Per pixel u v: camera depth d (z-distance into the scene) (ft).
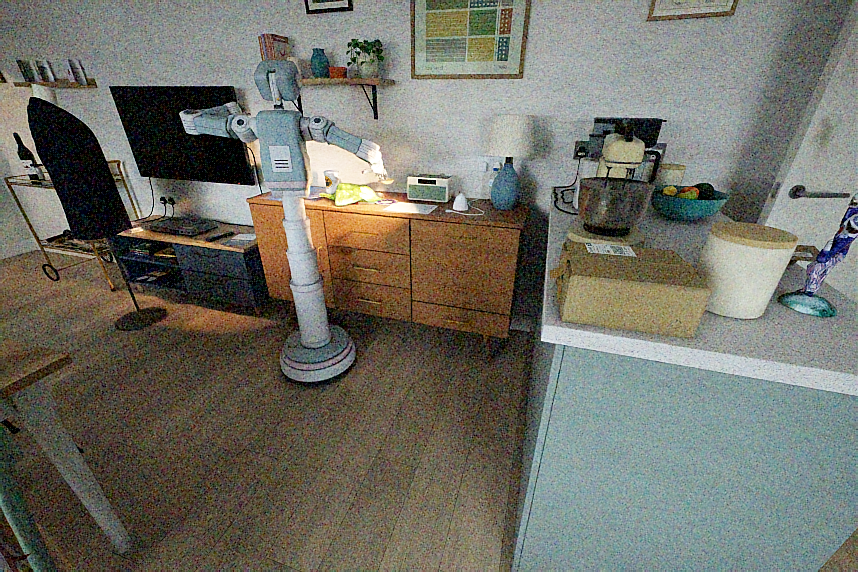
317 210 6.209
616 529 2.960
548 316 2.438
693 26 4.871
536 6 5.266
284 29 6.451
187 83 7.488
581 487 2.874
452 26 5.649
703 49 4.939
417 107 6.350
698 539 2.747
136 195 9.311
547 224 6.555
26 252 11.348
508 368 6.528
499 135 5.377
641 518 2.827
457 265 5.868
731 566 2.765
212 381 6.192
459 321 6.218
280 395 5.903
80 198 6.316
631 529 2.909
